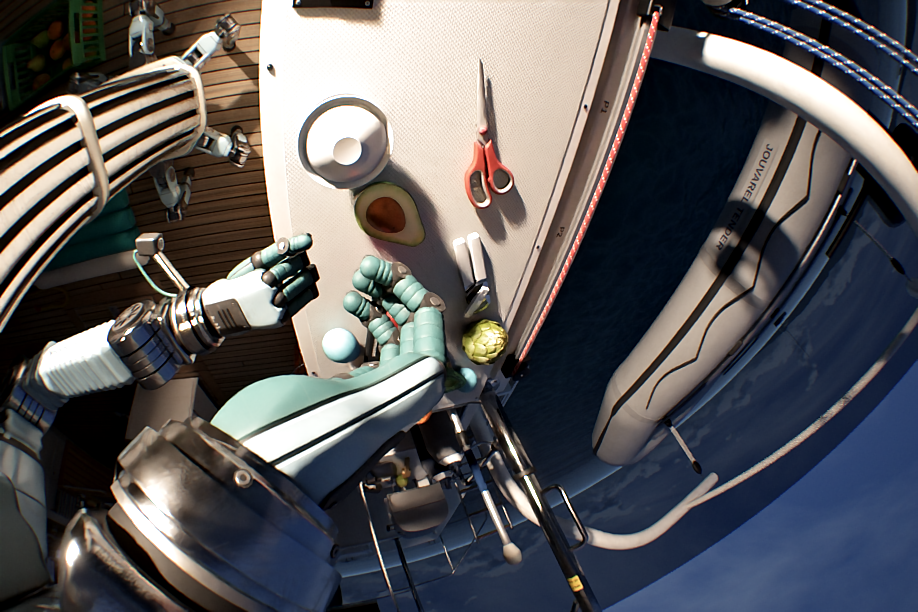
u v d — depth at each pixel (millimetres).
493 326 591
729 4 166
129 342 172
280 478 53
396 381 99
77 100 170
